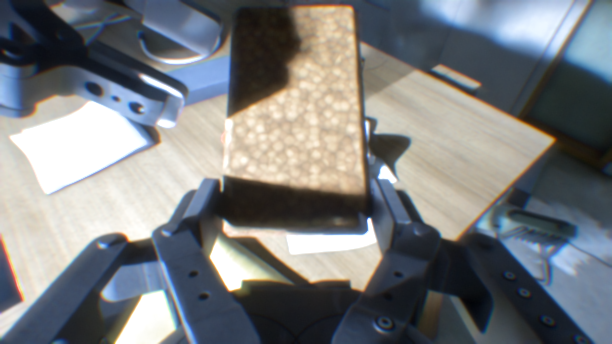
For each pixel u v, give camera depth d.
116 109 0.141
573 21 1.336
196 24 0.186
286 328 0.085
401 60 1.951
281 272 0.361
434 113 0.551
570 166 1.565
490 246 0.111
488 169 0.469
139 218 0.403
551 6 1.358
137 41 0.688
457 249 0.119
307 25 0.184
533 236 1.114
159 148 0.483
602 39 1.403
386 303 0.085
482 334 0.105
